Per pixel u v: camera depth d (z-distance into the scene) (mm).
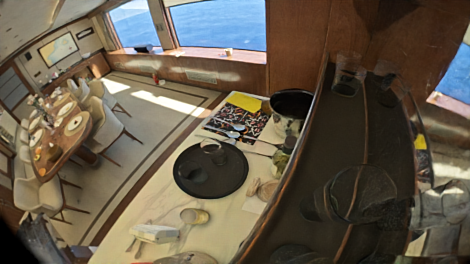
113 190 1202
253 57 1867
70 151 792
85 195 1063
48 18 792
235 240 379
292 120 549
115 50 3028
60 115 1118
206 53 2065
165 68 2506
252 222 435
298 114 762
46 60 1797
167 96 2463
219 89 2431
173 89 2610
